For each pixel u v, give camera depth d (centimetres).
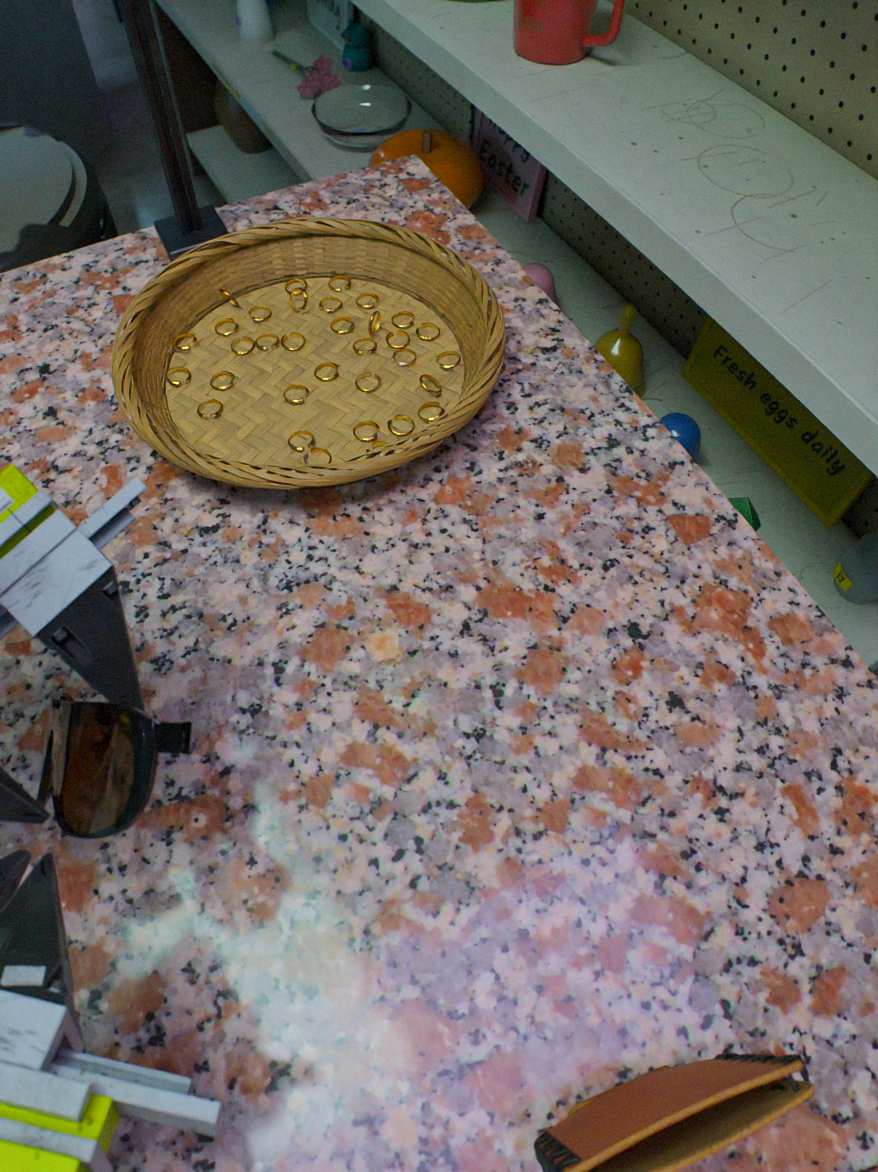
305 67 138.0
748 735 47.2
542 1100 36.9
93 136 212.3
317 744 46.5
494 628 50.9
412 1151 35.6
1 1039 23.1
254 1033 38.2
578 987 39.7
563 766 46.1
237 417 59.8
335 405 60.7
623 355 92.5
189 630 50.3
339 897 41.9
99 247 71.7
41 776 34.5
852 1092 37.0
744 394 92.5
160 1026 38.2
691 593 52.6
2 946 26.1
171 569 52.8
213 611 51.1
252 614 51.1
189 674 48.7
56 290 68.3
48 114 191.3
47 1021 23.8
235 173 188.7
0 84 172.1
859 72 64.4
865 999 39.3
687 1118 32.8
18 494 32.1
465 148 110.6
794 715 48.0
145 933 40.6
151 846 43.0
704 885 42.5
